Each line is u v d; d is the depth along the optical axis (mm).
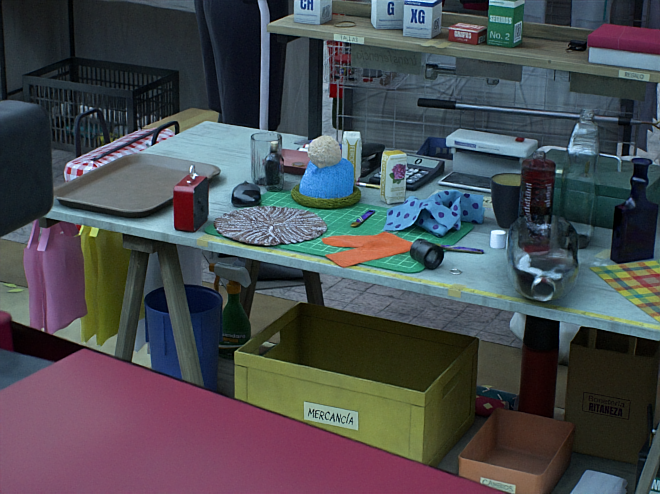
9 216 1721
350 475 1359
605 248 2847
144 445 1360
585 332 3137
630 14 4843
